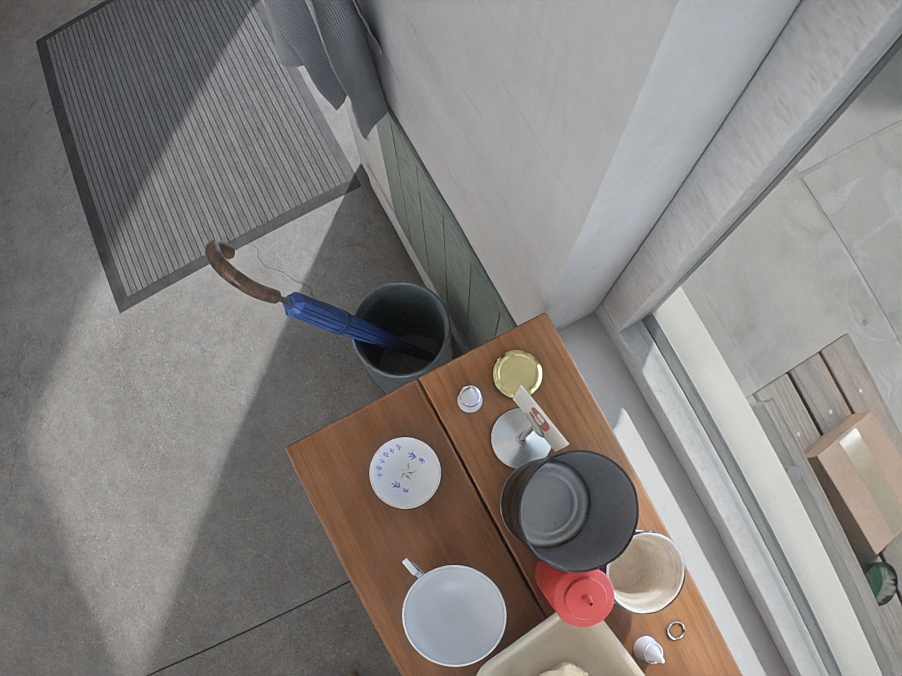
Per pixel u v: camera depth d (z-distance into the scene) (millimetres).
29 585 1720
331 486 780
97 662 1676
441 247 1337
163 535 1755
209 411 1826
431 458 763
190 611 1711
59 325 1882
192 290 1899
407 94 967
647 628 741
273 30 914
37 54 2097
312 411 1824
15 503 1770
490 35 558
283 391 1836
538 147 592
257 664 1682
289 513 1767
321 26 832
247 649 1690
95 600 1714
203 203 1949
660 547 686
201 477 1788
